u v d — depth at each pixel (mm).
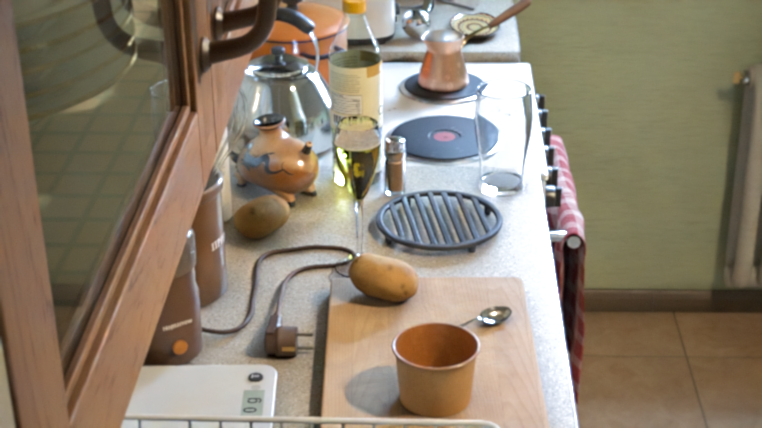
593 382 3138
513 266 1858
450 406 1505
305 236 1944
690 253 3349
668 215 3305
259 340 1698
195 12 752
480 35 2644
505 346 1638
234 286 1819
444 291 1757
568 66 3144
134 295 605
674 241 3336
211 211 1728
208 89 798
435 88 2448
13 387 432
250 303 1769
